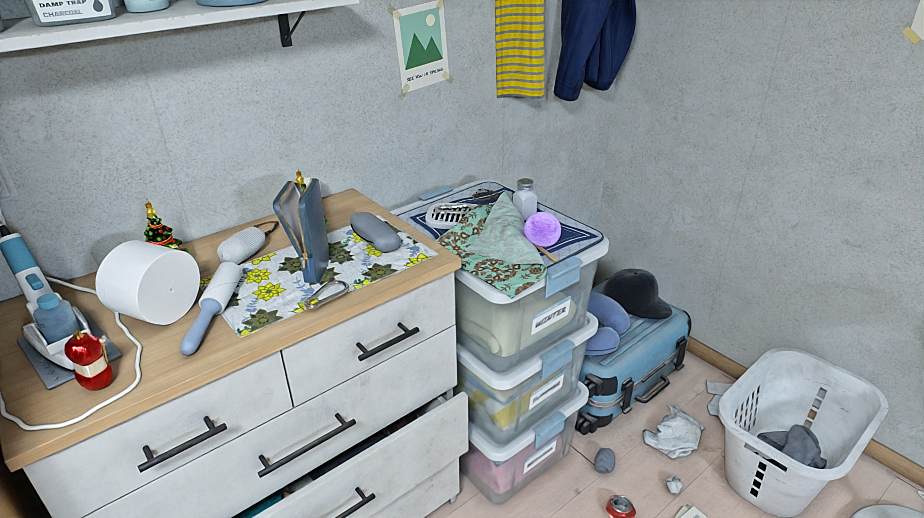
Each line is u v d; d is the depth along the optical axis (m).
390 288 1.155
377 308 1.163
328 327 1.090
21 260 0.976
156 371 0.964
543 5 1.599
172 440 0.986
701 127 1.877
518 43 1.664
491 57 1.670
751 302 1.952
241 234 1.231
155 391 0.927
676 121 1.939
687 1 1.773
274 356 1.051
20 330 1.056
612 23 1.813
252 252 1.234
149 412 0.939
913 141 1.454
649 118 2.014
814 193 1.678
